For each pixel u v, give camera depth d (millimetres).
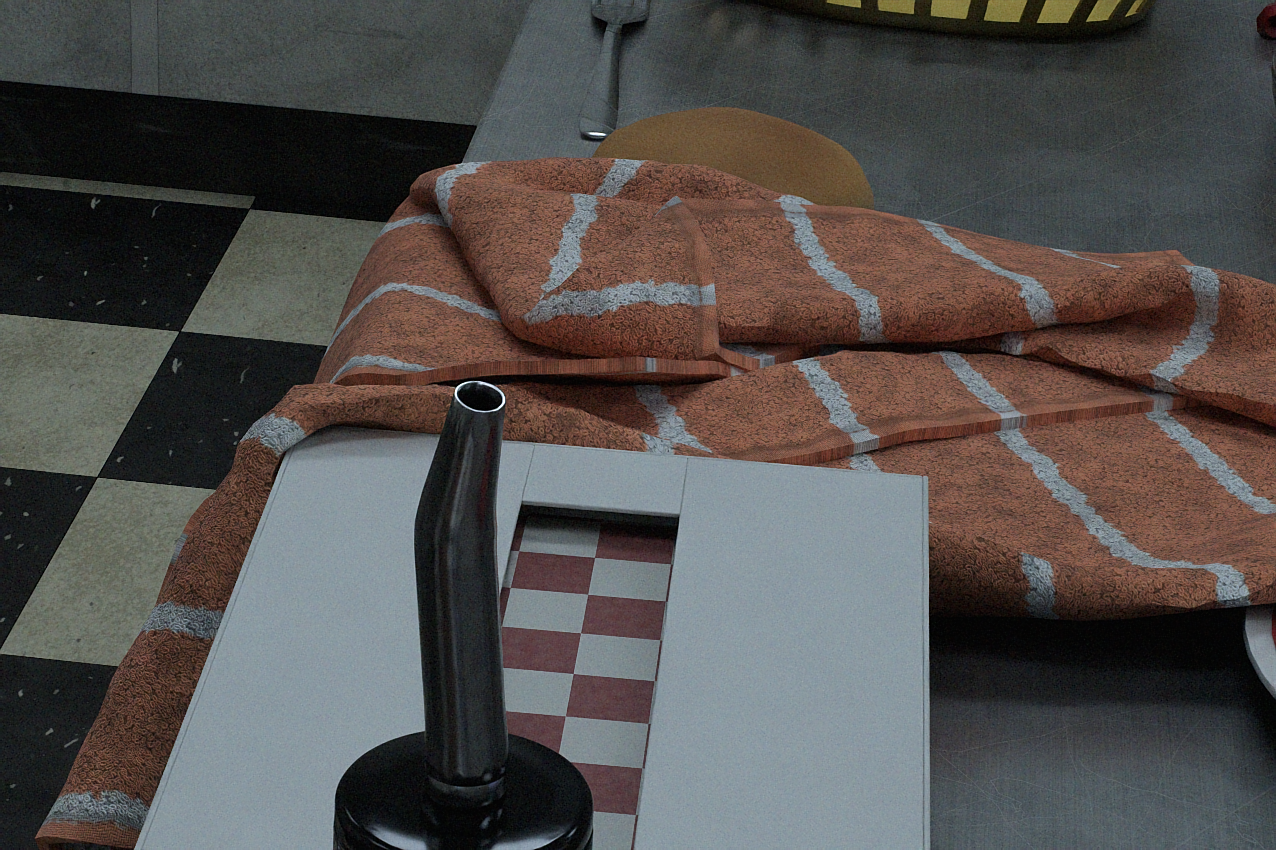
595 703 758
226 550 841
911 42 1310
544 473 841
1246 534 906
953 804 814
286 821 693
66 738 2476
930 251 1059
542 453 851
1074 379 1010
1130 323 1030
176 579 848
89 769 847
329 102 3372
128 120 3404
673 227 1026
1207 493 955
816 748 730
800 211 1069
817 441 961
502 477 838
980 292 1016
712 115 1131
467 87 3348
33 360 3050
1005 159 1203
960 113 1242
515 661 773
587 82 1249
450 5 3311
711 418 969
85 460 2878
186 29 3354
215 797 699
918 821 707
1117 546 921
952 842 799
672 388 983
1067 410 990
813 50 1295
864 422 969
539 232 1051
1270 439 989
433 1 3312
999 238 1103
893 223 1080
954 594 870
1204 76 1294
